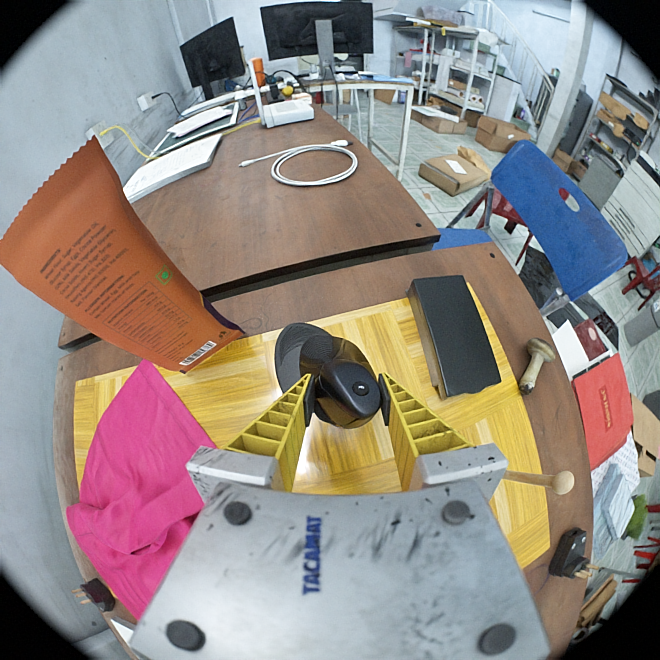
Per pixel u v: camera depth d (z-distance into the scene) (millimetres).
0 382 109
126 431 176
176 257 281
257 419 91
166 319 124
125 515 118
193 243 290
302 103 505
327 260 263
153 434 176
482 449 55
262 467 58
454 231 668
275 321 225
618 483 165
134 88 425
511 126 1751
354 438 173
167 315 122
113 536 95
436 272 238
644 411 313
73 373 213
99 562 85
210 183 367
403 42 2154
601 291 994
